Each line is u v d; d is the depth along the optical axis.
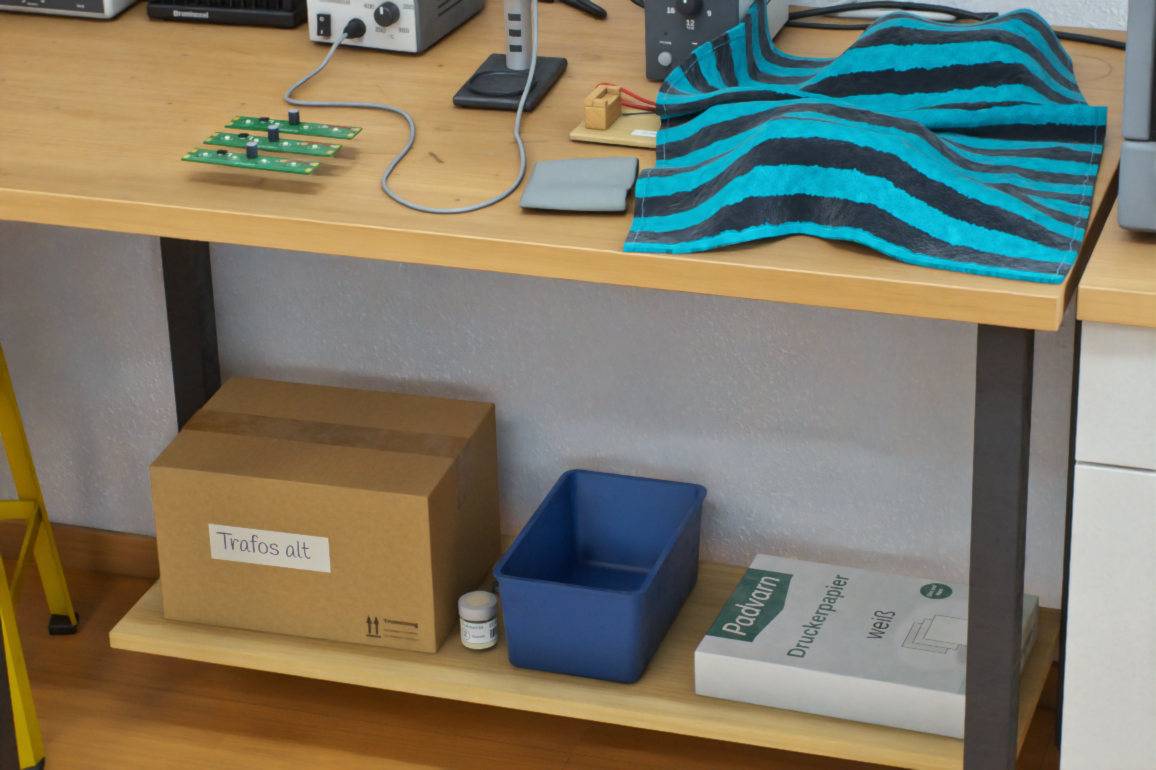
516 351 3.205
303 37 2.884
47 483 3.481
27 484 3.289
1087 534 2.408
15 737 2.904
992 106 2.602
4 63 2.839
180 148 2.619
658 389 3.169
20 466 3.277
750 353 3.116
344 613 3.030
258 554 3.028
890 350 3.063
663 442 3.195
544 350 3.193
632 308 3.138
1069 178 2.486
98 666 3.304
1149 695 2.453
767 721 2.887
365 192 2.513
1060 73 2.686
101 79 2.790
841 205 2.373
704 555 3.238
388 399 3.145
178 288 3.197
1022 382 2.363
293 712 3.206
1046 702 3.167
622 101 2.686
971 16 2.850
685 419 3.174
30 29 2.929
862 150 2.381
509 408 3.238
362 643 3.039
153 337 3.347
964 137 2.570
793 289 2.347
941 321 3.031
